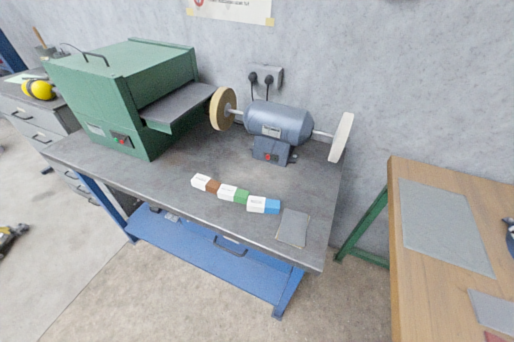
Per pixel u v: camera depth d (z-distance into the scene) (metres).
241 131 1.012
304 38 0.742
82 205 1.703
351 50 0.709
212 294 1.265
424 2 0.573
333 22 0.680
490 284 0.510
